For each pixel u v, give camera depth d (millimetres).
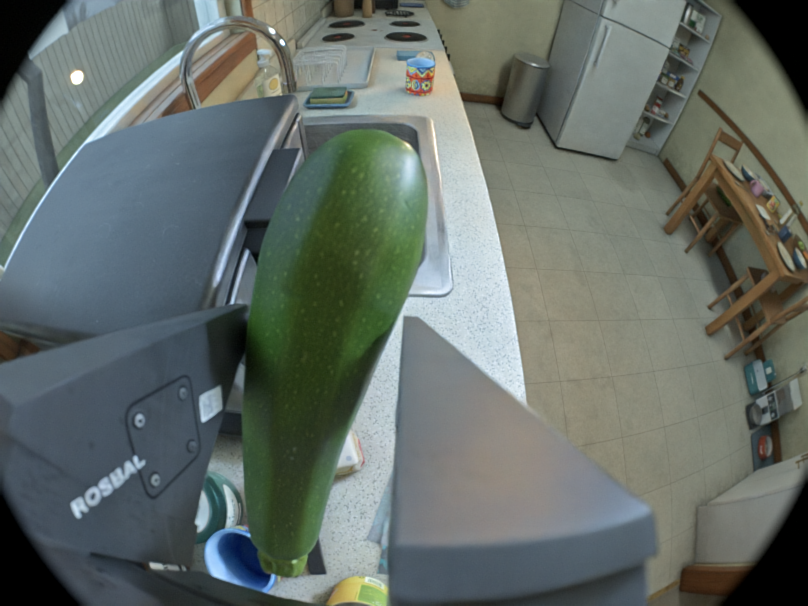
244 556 301
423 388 52
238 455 379
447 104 833
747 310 1539
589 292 1622
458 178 660
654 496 1059
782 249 942
